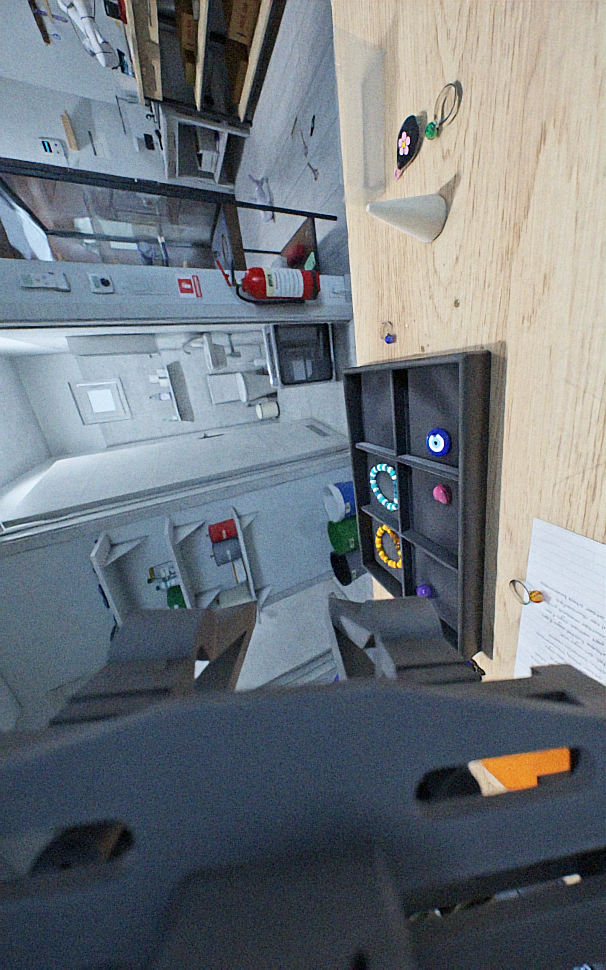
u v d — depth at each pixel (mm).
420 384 294
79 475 1971
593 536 196
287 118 2180
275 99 2274
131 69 2256
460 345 253
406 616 88
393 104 258
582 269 170
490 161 200
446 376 263
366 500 440
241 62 2283
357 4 268
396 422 319
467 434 234
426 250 262
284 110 2192
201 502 1768
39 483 1880
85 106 2975
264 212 2737
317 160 1961
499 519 257
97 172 3111
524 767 171
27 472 2878
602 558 193
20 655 1530
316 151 1948
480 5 185
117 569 1614
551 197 175
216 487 1815
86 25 1822
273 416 4496
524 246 193
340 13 289
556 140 167
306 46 1795
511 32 174
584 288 171
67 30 2396
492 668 305
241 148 3154
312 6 1667
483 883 58
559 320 185
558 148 167
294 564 2201
